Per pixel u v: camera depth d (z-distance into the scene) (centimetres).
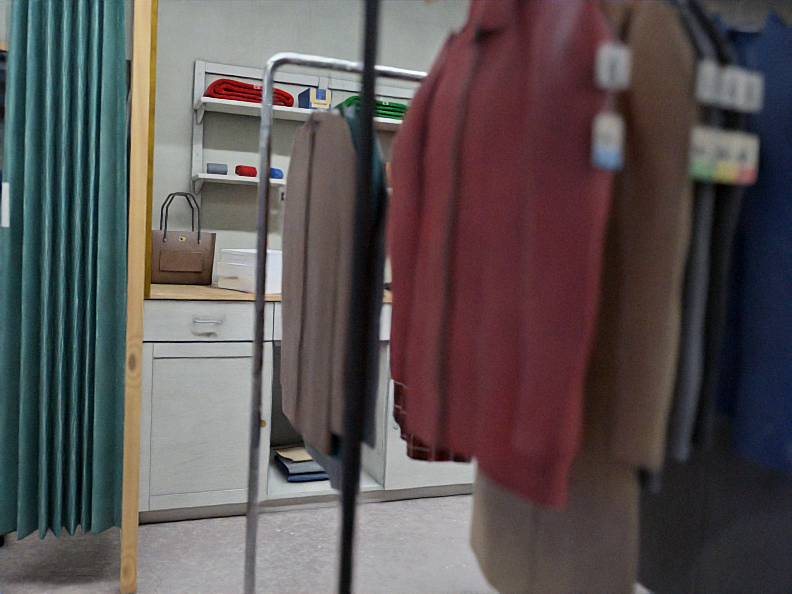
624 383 92.0
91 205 213.5
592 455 97.3
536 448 82.3
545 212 81.4
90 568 238.8
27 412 214.4
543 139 80.6
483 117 97.0
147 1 211.3
